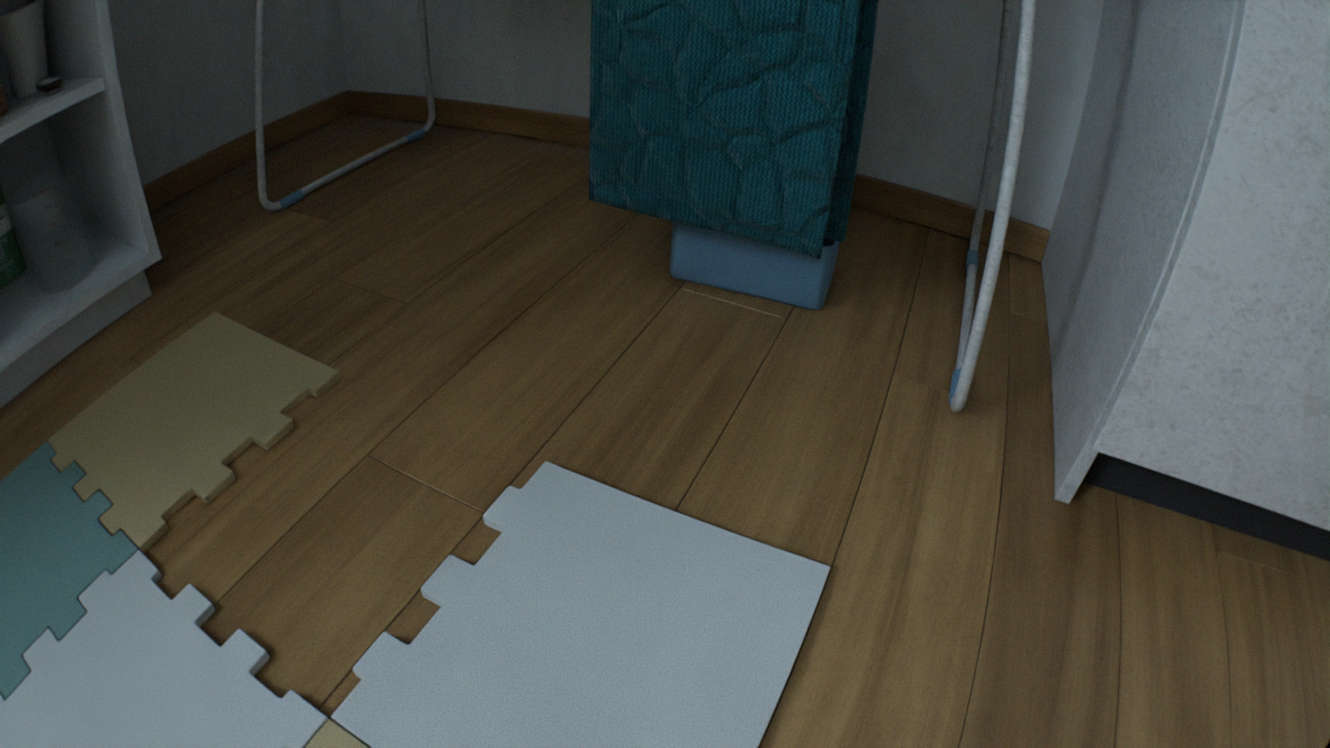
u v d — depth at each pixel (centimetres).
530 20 117.8
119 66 90.1
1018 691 42.8
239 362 70.6
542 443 64.4
